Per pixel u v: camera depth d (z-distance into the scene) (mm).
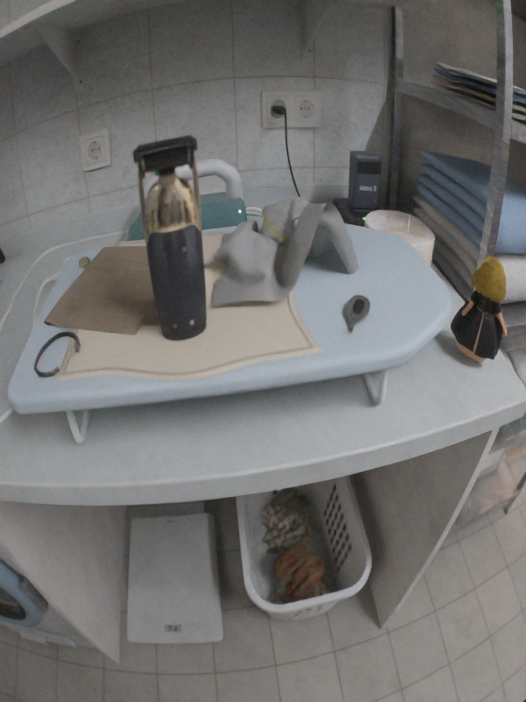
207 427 436
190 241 347
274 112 786
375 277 479
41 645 908
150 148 281
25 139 723
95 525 1018
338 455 400
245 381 361
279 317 418
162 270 353
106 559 1054
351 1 635
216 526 1335
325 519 1286
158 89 743
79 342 393
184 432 431
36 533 644
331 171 900
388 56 754
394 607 905
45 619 805
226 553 1254
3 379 501
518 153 896
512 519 1174
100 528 1057
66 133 747
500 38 361
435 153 789
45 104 694
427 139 876
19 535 570
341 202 848
